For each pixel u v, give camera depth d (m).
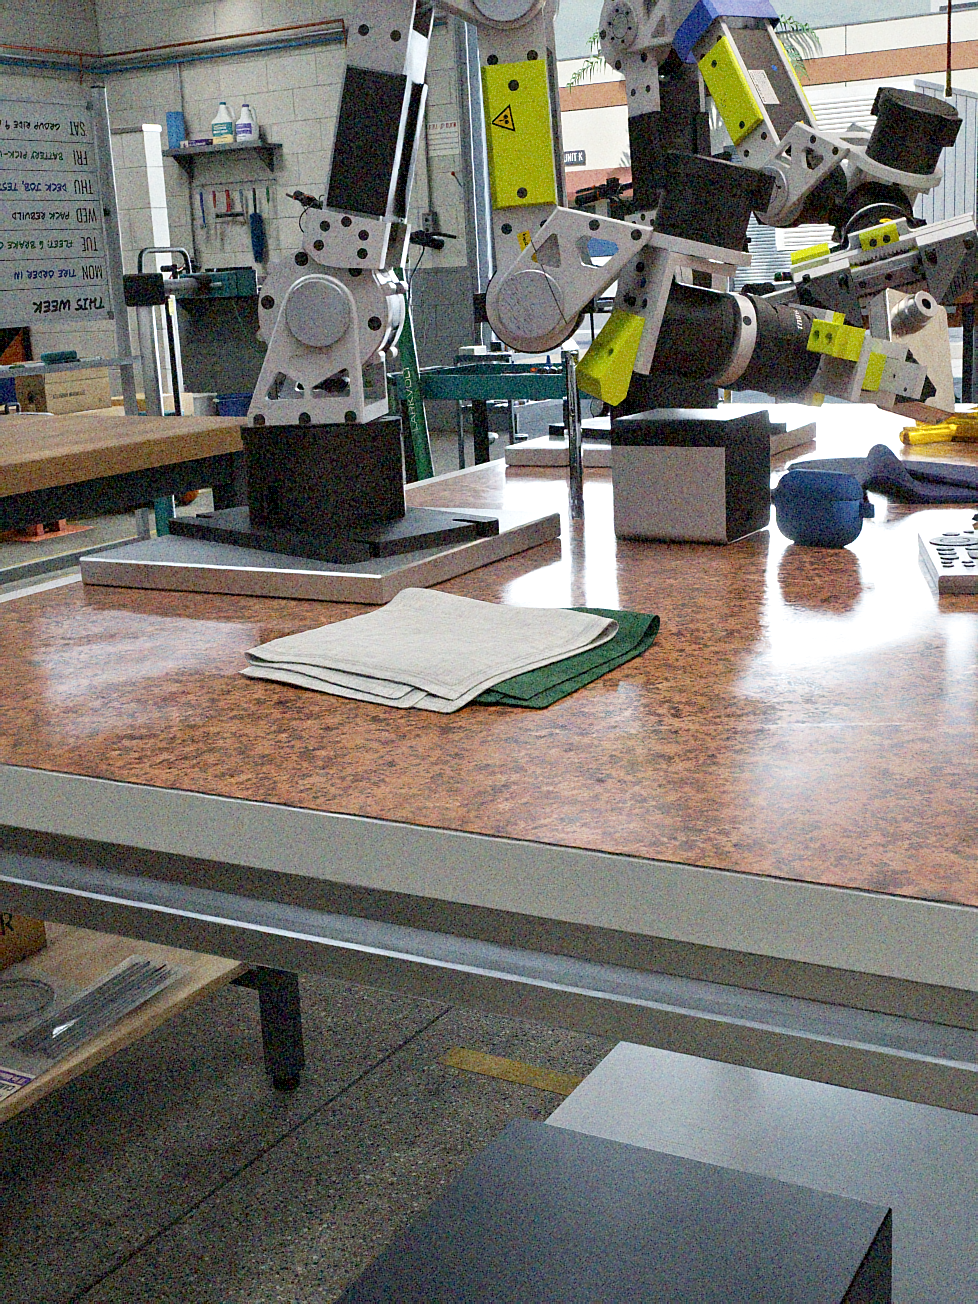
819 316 1.023
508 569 1.009
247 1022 2.346
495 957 0.581
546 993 0.561
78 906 0.668
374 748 0.648
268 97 10.558
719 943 0.511
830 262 1.216
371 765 0.626
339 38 10.123
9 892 0.687
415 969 0.587
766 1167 1.490
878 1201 1.428
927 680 0.705
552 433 1.590
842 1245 0.981
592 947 0.547
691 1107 1.601
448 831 0.554
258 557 0.993
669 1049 0.541
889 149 1.253
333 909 0.600
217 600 0.960
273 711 0.711
